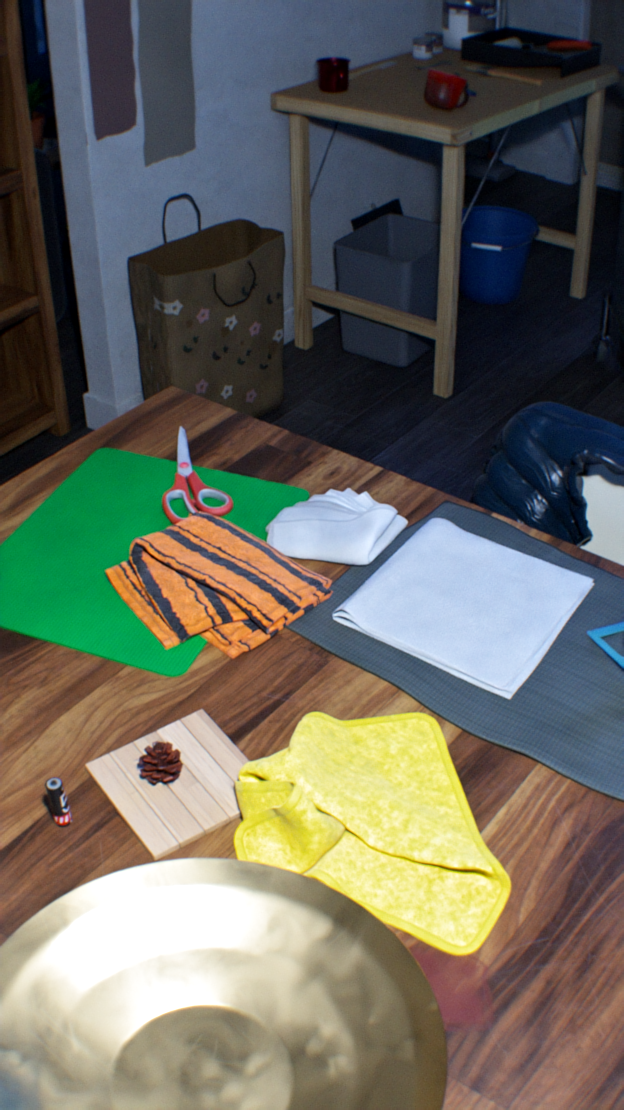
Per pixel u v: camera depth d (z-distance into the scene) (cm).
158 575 113.8
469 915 83.7
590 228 336.8
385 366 313.9
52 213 308.5
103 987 77.5
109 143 243.6
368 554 117.7
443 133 252.4
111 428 142.3
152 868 82.3
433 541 120.3
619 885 85.7
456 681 104.7
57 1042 73.6
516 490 133.0
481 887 85.9
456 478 268.6
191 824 90.9
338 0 285.8
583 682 104.1
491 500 135.8
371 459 275.6
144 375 272.2
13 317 258.4
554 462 130.1
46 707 102.8
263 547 116.8
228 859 82.7
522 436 131.9
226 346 269.1
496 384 305.3
